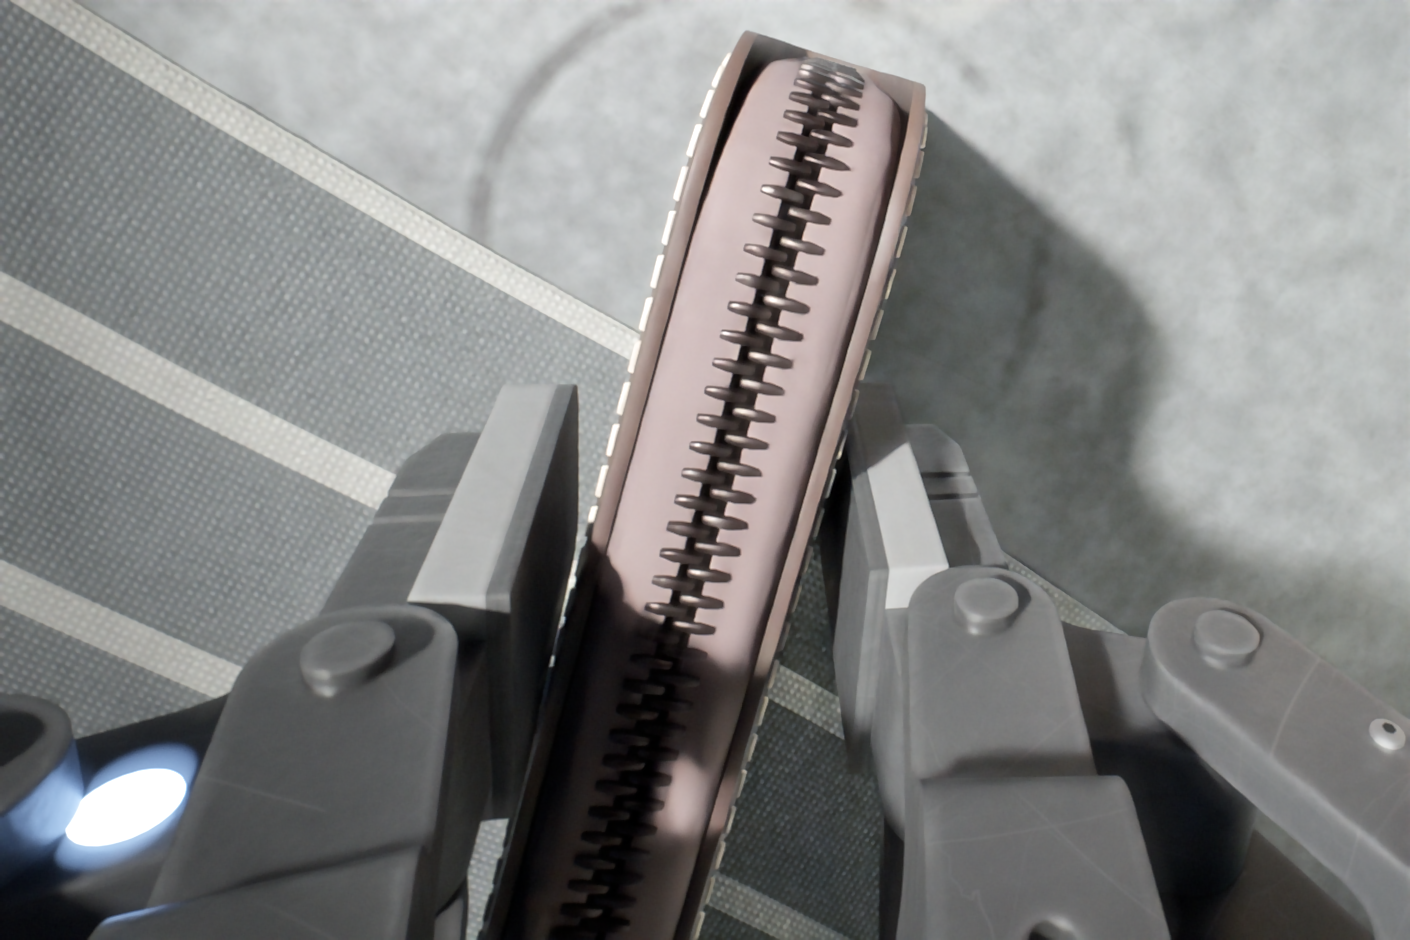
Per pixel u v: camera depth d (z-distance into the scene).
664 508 0.086
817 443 0.089
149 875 0.056
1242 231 0.199
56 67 0.153
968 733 0.066
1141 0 0.186
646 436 0.085
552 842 0.089
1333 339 0.207
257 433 0.167
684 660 0.088
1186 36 0.189
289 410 0.167
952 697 0.069
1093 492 0.203
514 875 0.091
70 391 0.161
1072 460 0.201
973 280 0.190
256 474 0.168
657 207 0.176
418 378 0.171
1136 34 0.187
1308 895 0.080
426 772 0.058
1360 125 0.199
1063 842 0.054
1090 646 0.083
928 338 0.190
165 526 0.168
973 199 0.187
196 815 0.053
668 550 0.086
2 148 0.153
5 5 0.150
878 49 0.178
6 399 0.159
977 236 0.188
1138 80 0.189
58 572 0.166
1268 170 0.197
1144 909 0.051
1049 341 0.195
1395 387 0.212
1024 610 0.079
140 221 0.159
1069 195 0.190
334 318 0.167
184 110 0.158
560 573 0.100
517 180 0.171
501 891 0.091
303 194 0.163
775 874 0.203
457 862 0.070
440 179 0.168
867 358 0.091
